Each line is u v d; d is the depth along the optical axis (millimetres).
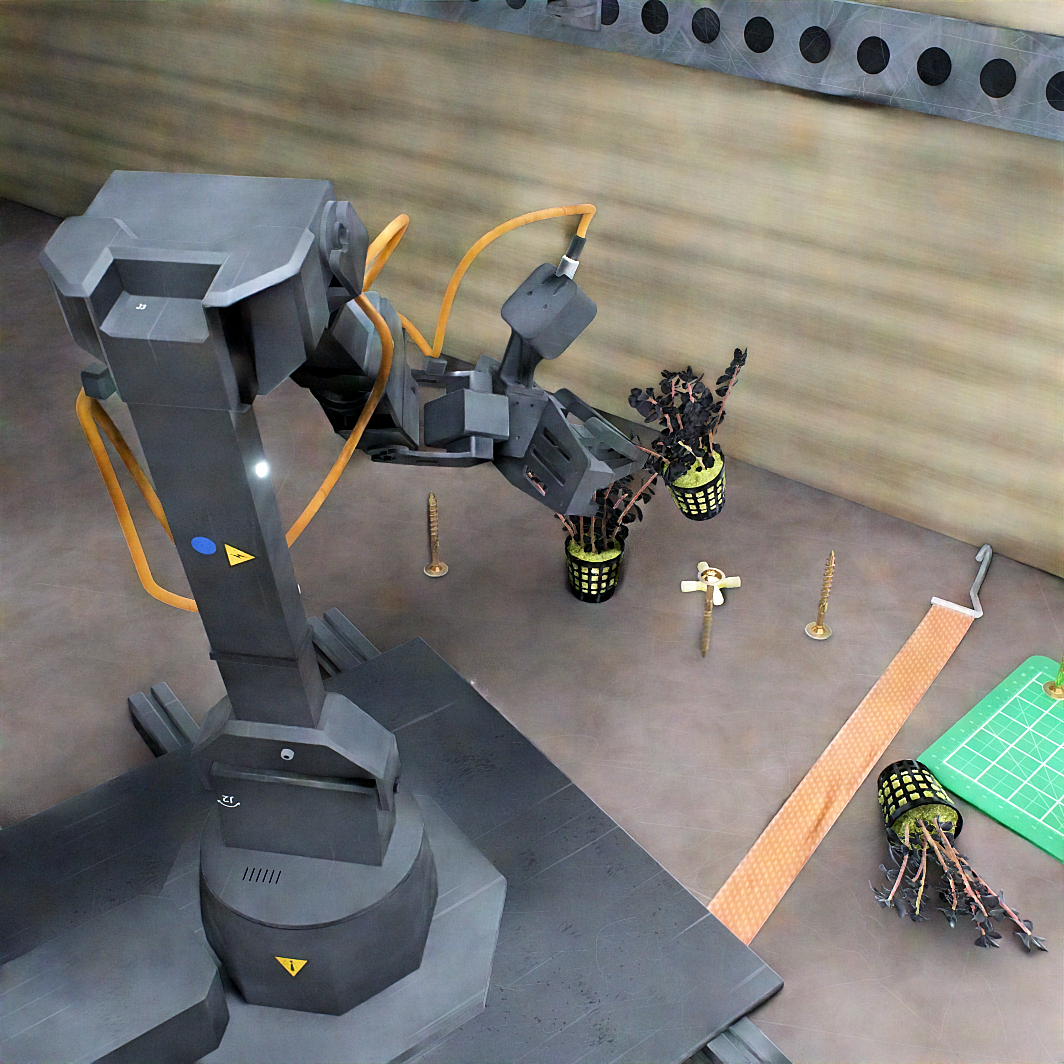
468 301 1341
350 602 1045
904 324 1048
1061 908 791
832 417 1134
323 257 471
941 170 966
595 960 720
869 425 1115
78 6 1498
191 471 485
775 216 1073
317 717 610
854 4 939
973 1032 720
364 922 655
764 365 1152
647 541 1116
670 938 732
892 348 1065
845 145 1004
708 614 960
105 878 766
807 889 805
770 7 980
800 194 1049
